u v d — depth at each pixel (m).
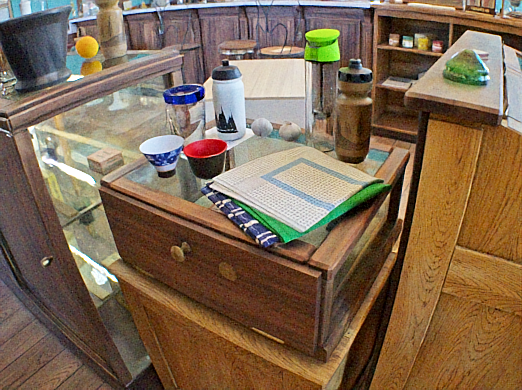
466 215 0.472
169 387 1.123
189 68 3.910
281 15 3.070
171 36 3.835
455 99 0.402
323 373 0.605
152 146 0.764
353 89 0.684
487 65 0.584
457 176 0.450
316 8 2.857
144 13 3.866
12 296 1.609
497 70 0.553
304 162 0.727
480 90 0.439
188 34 3.699
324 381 0.591
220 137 0.900
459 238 0.493
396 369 0.677
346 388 0.936
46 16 0.641
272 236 0.555
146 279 0.828
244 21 3.268
